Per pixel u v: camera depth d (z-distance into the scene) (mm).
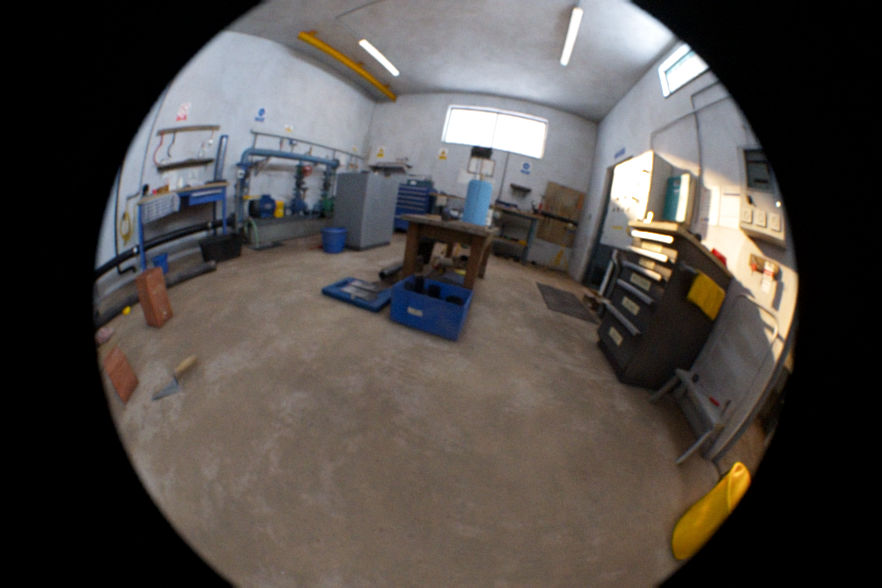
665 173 940
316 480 330
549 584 128
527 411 672
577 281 3141
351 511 291
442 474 433
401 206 3630
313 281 1309
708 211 564
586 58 993
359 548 212
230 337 622
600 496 343
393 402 622
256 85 975
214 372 444
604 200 2533
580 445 533
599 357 1088
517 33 1003
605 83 1290
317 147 2752
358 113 3164
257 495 217
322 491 310
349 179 1925
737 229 314
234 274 1136
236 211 1509
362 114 3280
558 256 3412
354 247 2220
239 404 407
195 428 241
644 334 747
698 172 557
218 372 455
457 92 2961
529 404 704
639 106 1067
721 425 229
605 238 1900
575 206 3283
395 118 3498
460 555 235
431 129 3456
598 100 1776
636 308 848
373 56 1735
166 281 625
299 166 2288
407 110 3370
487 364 892
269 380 538
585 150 2812
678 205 832
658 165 944
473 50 1566
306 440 416
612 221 1758
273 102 1445
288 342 732
